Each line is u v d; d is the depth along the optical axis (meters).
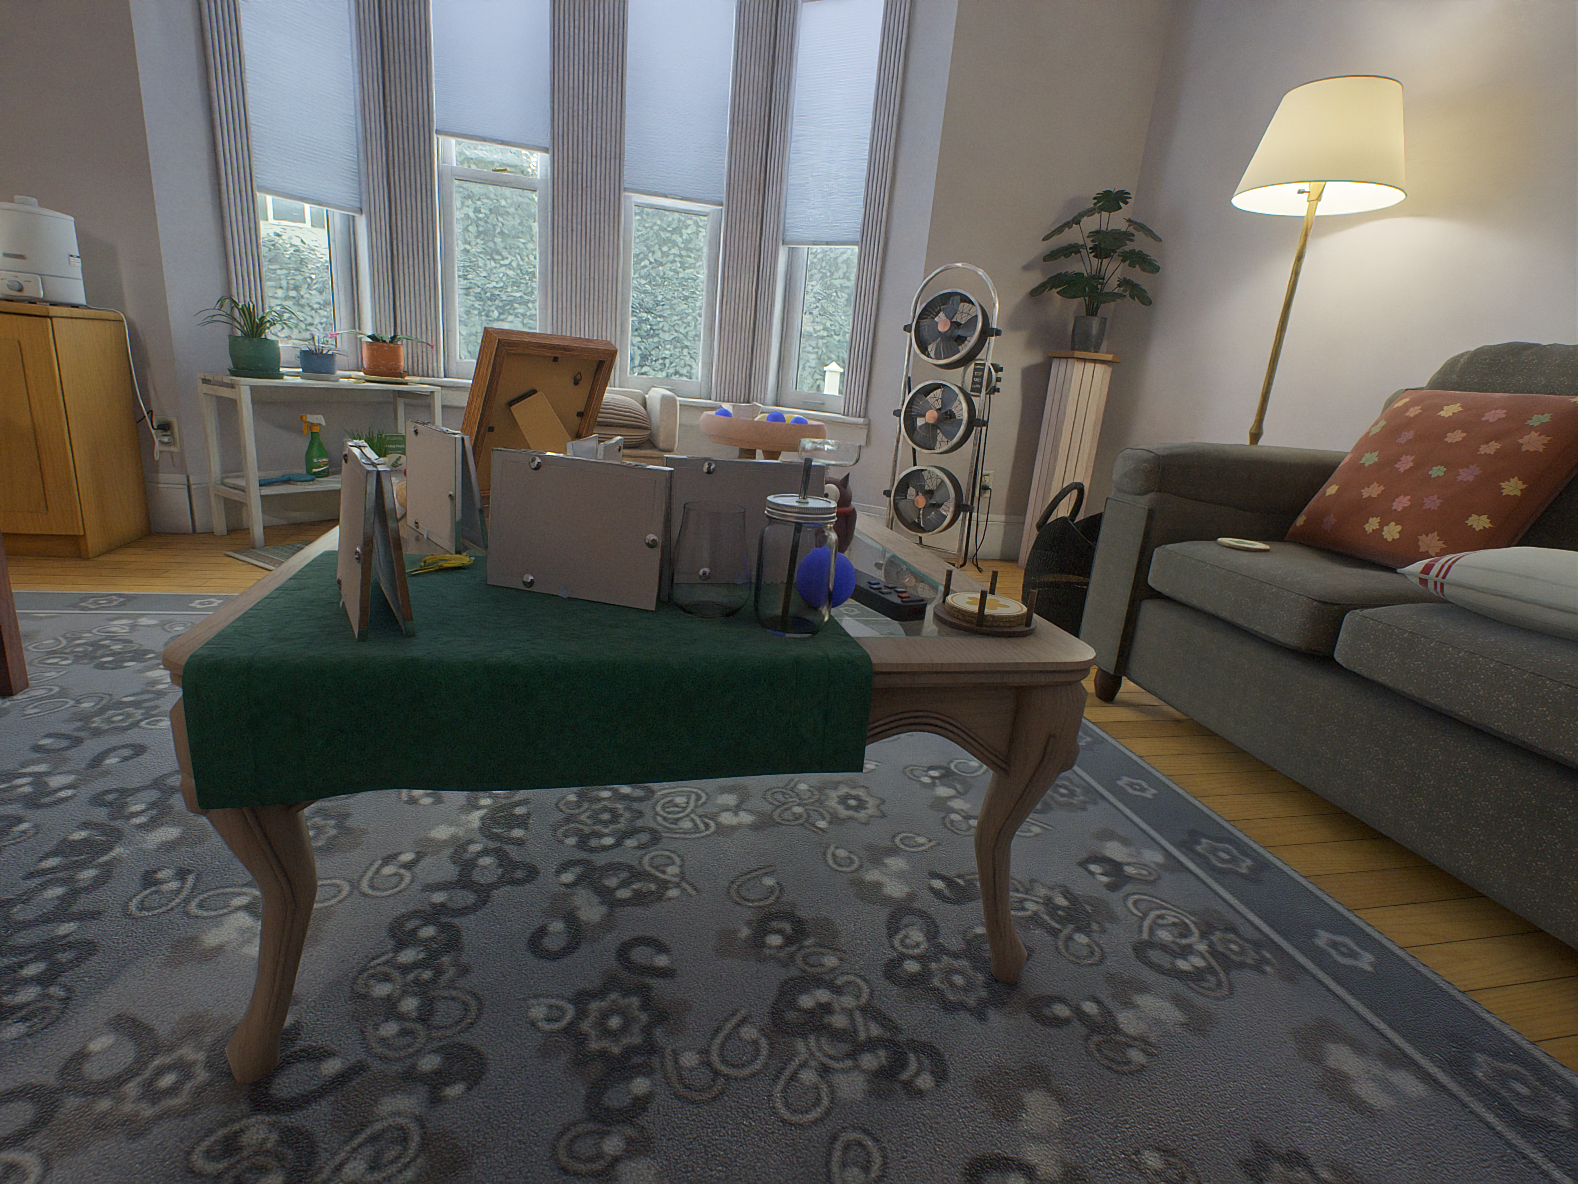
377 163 2.971
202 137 2.519
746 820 1.300
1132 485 1.811
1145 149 3.170
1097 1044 0.918
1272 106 2.593
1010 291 3.205
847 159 3.182
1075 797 1.477
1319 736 1.375
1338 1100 0.876
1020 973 1.000
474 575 0.944
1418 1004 1.034
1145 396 3.139
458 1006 0.887
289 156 2.748
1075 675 0.870
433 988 0.909
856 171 3.165
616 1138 0.756
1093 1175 0.765
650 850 1.197
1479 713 1.108
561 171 3.147
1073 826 1.376
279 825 0.727
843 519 1.154
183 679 0.637
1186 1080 0.882
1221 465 1.765
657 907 1.075
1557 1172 0.819
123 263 2.474
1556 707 1.023
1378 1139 0.834
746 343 3.508
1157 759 1.686
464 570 0.960
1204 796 1.545
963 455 3.356
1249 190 2.125
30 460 2.219
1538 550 1.200
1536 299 1.872
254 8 2.575
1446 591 1.225
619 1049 0.851
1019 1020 0.942
